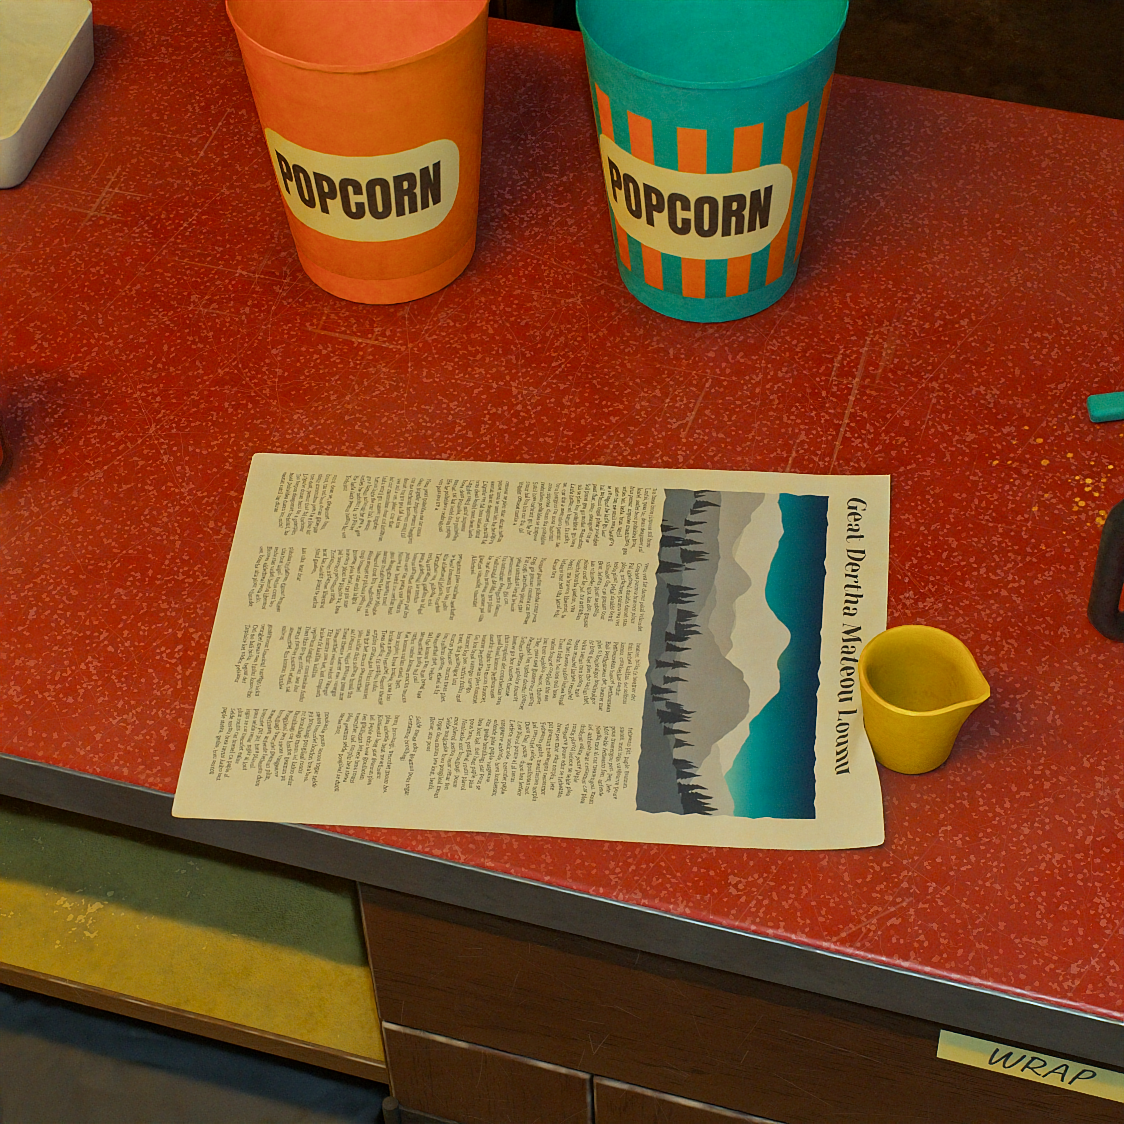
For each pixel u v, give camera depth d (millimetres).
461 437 1205
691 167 1165
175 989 1352
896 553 1148
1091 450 1186
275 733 1091
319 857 1073
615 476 1184
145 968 1361
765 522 1162
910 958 1007
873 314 1252
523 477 1186
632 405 1216
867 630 1118
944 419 1203
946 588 1133
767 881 1033
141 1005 1349
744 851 1043
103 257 1298
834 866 1037
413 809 1062
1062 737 1077
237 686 1109
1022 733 1079
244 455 1202
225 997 1348
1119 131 1338
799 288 1266
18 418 1224
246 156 1348
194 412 1222
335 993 1347
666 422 1207
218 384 1234
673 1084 1168
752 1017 1105
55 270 1293
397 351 1246
